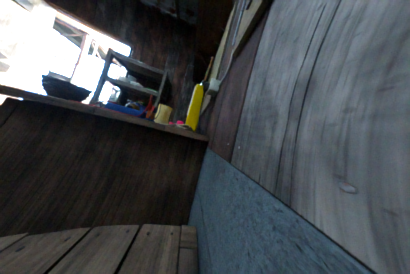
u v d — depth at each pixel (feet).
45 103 0.972
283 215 0.267
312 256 0.222
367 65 0.223
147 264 0.609
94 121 1.087
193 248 0.715
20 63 4.935
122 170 1.097
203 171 1.082
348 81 0.233
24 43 4.877
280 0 0.581
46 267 0.591
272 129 0.351
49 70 8.134
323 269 0.212
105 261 0.603
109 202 1.068
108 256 0.618
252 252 0.332
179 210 1.169
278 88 0.381
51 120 1.045
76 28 8.707
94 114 1.012
